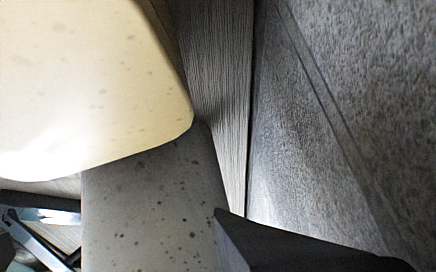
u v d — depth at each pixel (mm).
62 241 336
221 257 115
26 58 101
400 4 71
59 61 105
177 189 182
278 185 209
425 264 80
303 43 126
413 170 77
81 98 119
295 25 130
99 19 96
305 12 119
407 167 79
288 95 155
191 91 204
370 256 62
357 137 100
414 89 72
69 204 270
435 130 68
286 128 168
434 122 68
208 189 191
